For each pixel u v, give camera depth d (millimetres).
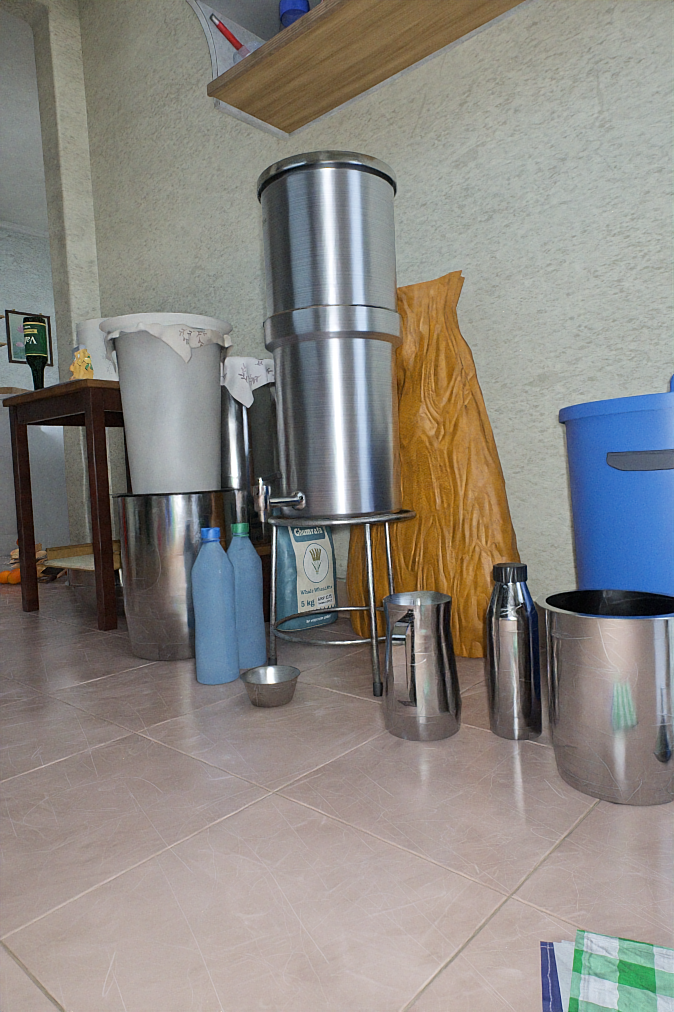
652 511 854
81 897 608
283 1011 470
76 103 2377
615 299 1210
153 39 2102
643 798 716
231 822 724
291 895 595
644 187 1166
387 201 1152
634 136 1172
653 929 535
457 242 1420
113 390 1705
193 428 1383
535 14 1278
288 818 726
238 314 1918
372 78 1502
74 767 884
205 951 531
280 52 1397
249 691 1075
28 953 541
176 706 1099
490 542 1262
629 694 706
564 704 754
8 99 4513
